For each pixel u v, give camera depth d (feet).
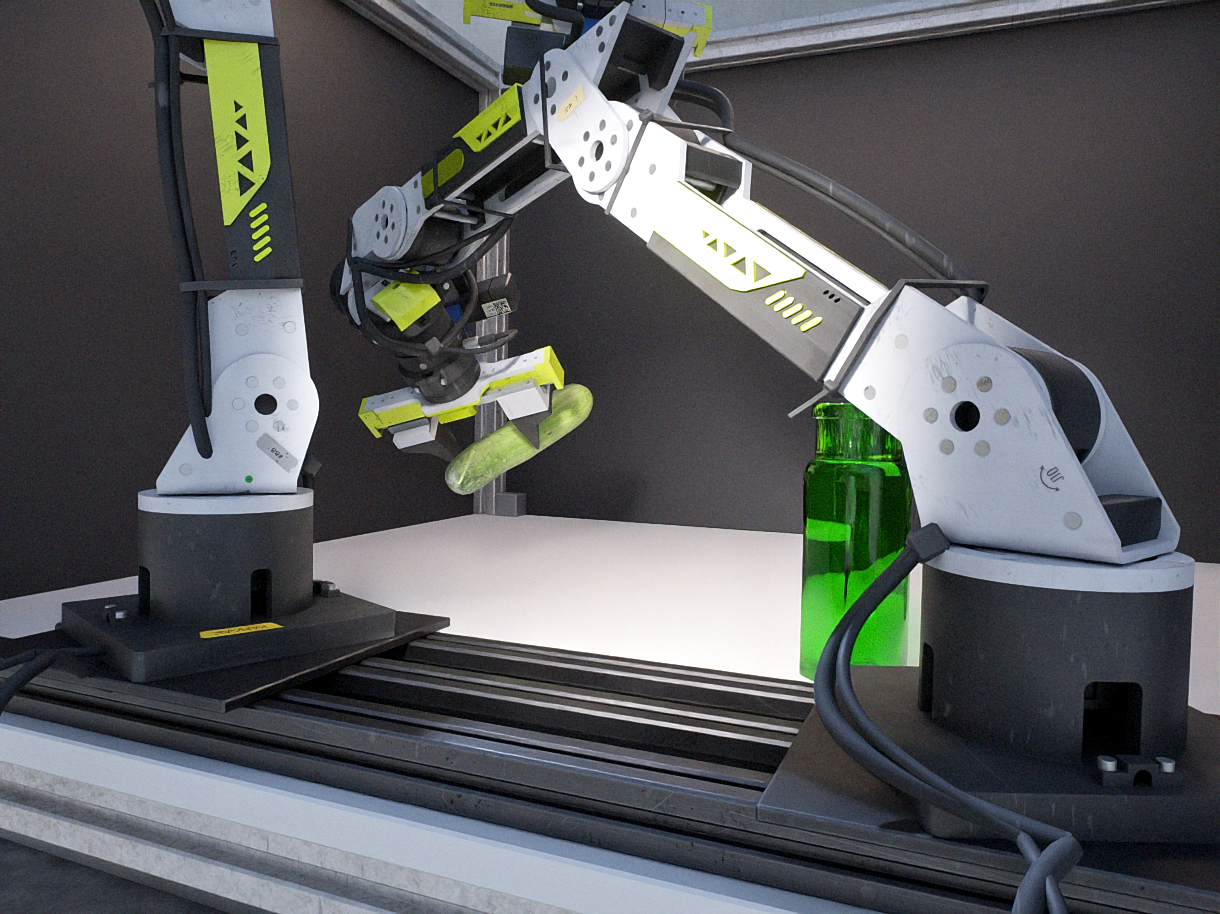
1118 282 3.671
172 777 1.359
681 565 3.268
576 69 1.666
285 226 1.607
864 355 1.232
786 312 1.313
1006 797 0.916
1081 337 3.730
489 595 2.668
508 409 2.544
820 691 1.013
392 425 2.653
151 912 6.089
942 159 3.923
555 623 2.328
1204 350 3.559
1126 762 0.942
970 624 1.065
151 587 1.568
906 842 0.927
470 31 5.115
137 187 2.824
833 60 4.095
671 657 2.022
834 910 0.995
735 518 4.342
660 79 1.734
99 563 2.745
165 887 6.348
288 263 1.612
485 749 1.188
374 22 3.863
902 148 3.987
